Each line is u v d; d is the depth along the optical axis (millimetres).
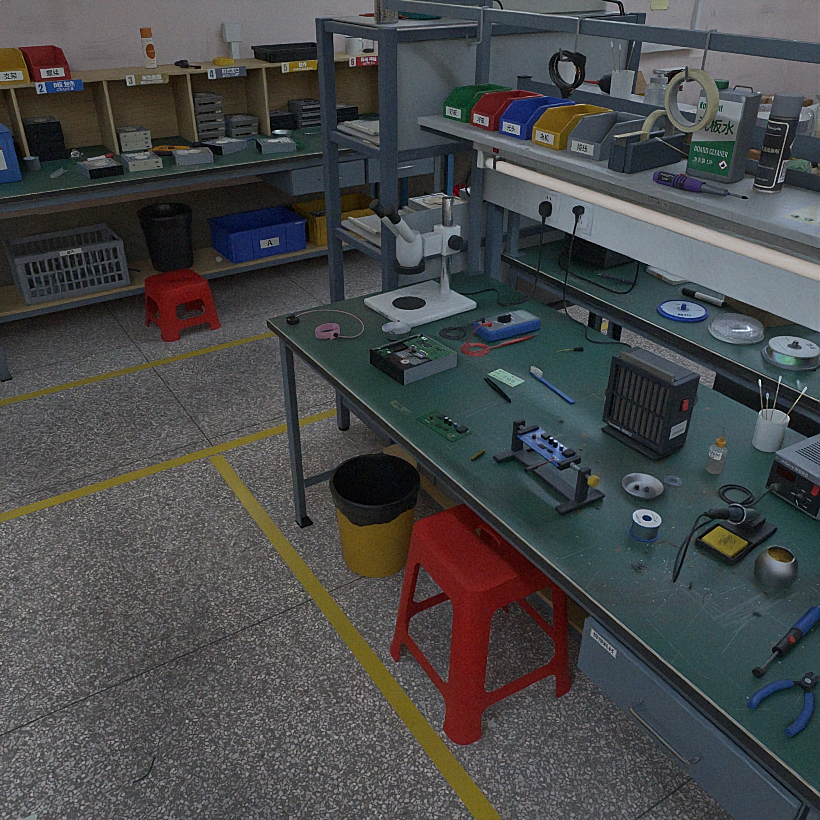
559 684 1999
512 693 1913
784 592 1298
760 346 2015
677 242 1865
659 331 2124
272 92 4256
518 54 2356
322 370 1989
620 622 1244
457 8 1756
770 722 1083
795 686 1135
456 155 5174
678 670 1160
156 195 4231
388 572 2386
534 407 1811
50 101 3699
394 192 2307
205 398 3328
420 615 2260
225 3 3992
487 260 2567
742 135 1527
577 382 1913
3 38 3548
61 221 4023
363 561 2355
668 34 1318
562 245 2680
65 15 3639
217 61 3871
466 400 1838
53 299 3767
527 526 1444
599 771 1836
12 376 3495
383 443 3031
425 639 2182
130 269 4111
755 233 1423
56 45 3672
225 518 2638
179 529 2589
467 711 1857
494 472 1590
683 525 1446
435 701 2005
